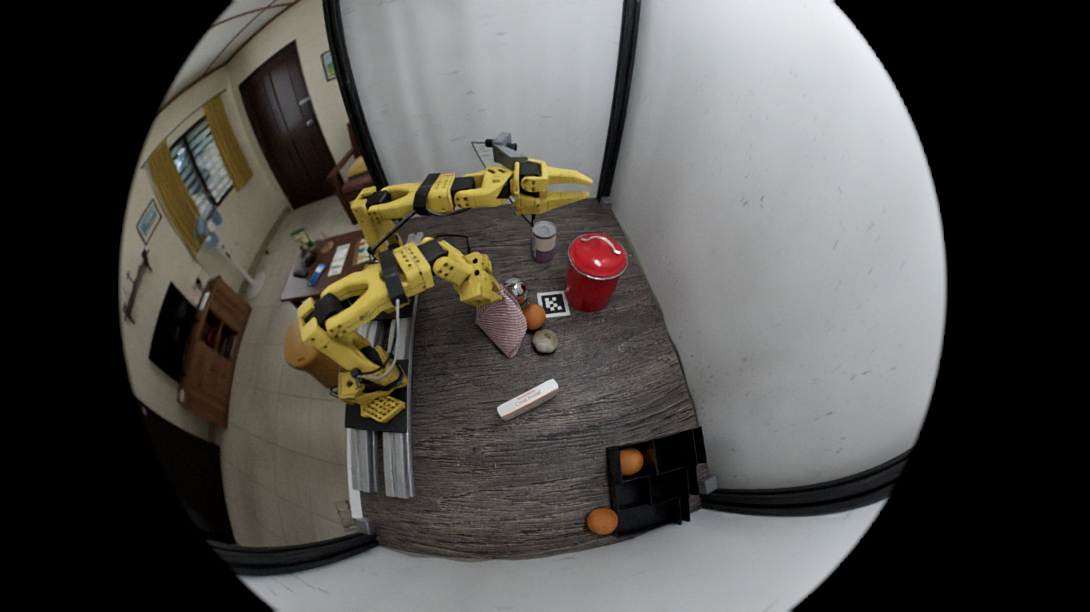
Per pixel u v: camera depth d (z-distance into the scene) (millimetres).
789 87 119
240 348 1290
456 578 191
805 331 180
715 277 348
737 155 253
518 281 474
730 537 143
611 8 312
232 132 1013
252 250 1792
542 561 251
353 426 349
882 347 62
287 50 854
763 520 135
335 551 146
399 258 257
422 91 441
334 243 1381
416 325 524
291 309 1562
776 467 180
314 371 1022
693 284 412
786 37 74
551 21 345
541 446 390
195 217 774
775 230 219
